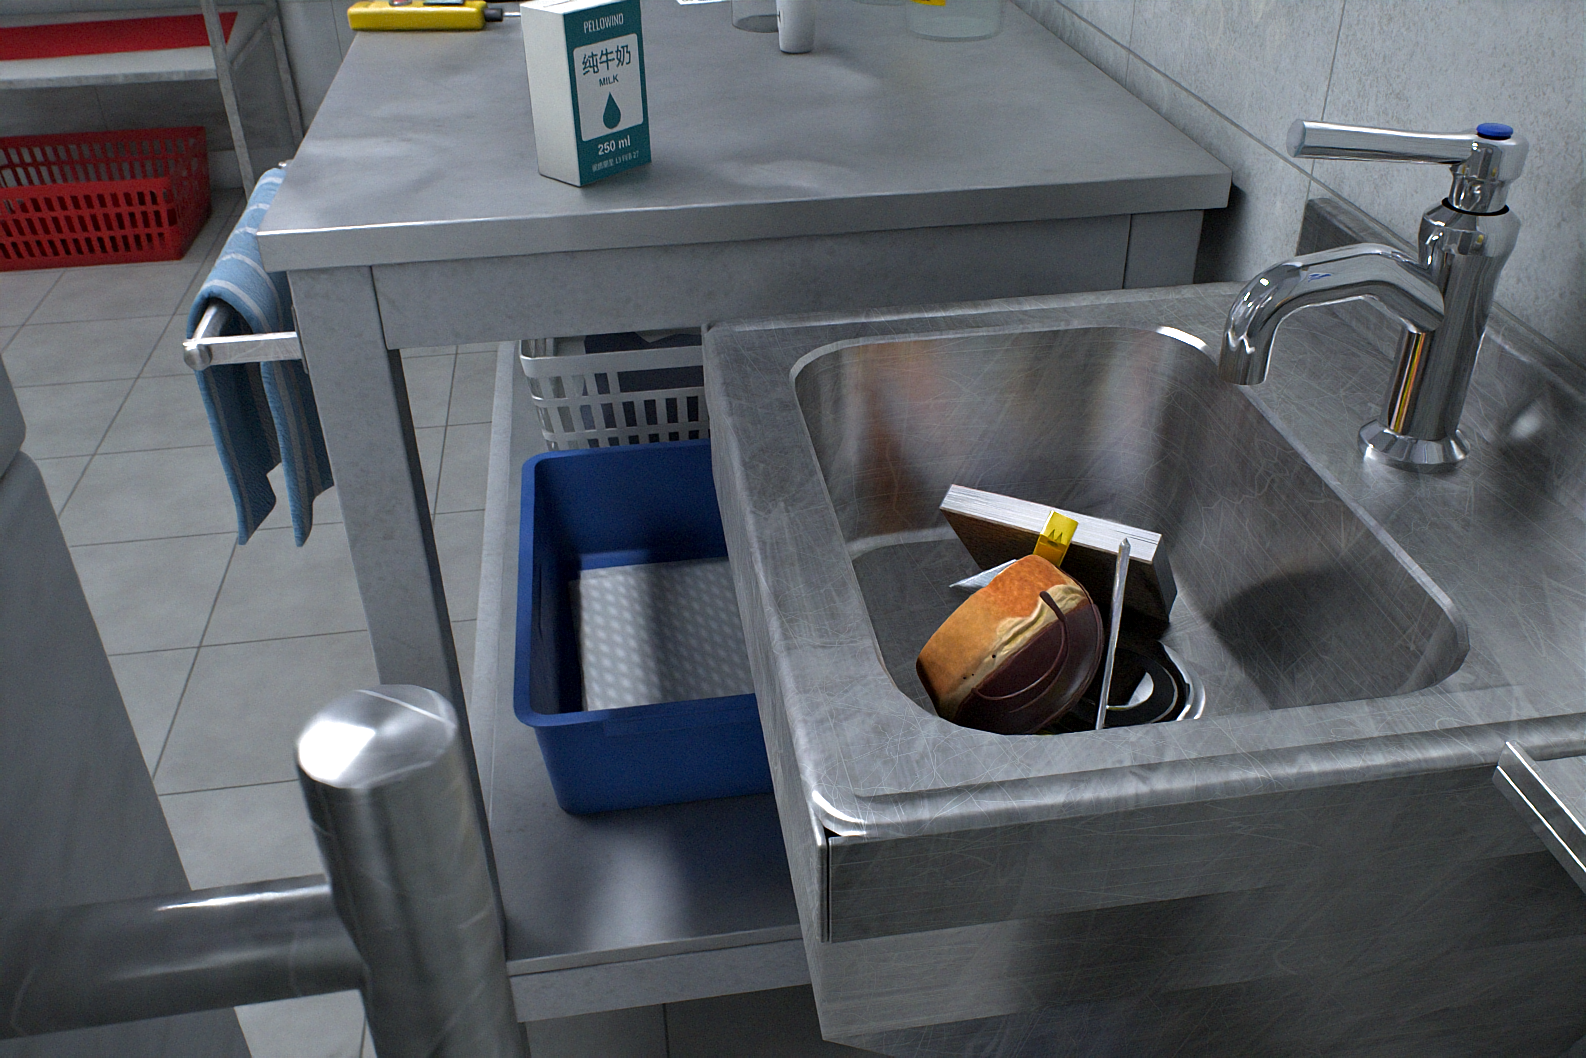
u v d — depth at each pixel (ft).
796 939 3.969
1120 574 2.058
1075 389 2.524
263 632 6.354
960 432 2.529
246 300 2.983
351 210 2.717
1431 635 1.764
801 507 1.946
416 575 3.114
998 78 3.477
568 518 5.444
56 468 7.667
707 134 3.110
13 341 9.102
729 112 3.255
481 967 0.360
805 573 1.808
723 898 4.026
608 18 2.713
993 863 1.454
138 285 9.884
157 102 11.215
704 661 4.927
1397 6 2.279
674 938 3.903
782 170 2.889
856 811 1.430
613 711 4.038
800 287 2.879
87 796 0.466
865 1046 1.618
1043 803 1.437
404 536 3.055
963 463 2.558
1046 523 2.031
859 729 1.546
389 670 3.242
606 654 4.971
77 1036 0.439
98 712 0.483
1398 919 1.621
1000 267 2.923
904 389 2.473
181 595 6.613
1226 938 1.592
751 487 1.985
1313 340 2.387
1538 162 1.972
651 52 3.749
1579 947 1.729
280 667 6.132
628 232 2.725
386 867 0.326
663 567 5.436
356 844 0.322
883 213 2.784
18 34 10.105
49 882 0.430
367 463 2.946
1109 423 2.553
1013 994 1.588
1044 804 1.437
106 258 10.183
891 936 1.502
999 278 2.936
